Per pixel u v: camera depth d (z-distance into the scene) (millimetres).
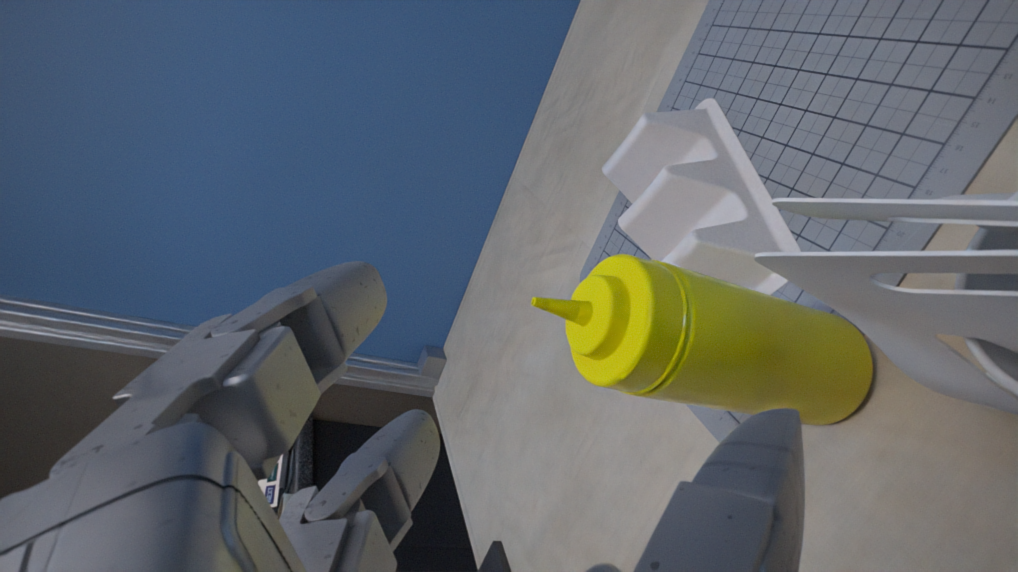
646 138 458
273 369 115
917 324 193
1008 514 243
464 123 799
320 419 1746
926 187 301
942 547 262
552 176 725
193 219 754
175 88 678
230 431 110
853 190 339
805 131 380
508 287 774
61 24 620
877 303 189
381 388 921
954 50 303
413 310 916
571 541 519
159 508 68
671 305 245
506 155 839
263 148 738
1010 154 271
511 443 667
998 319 165
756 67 434
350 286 154
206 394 107
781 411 103
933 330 191
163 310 799
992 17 290
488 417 741
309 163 763
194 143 712
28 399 1453
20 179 676
